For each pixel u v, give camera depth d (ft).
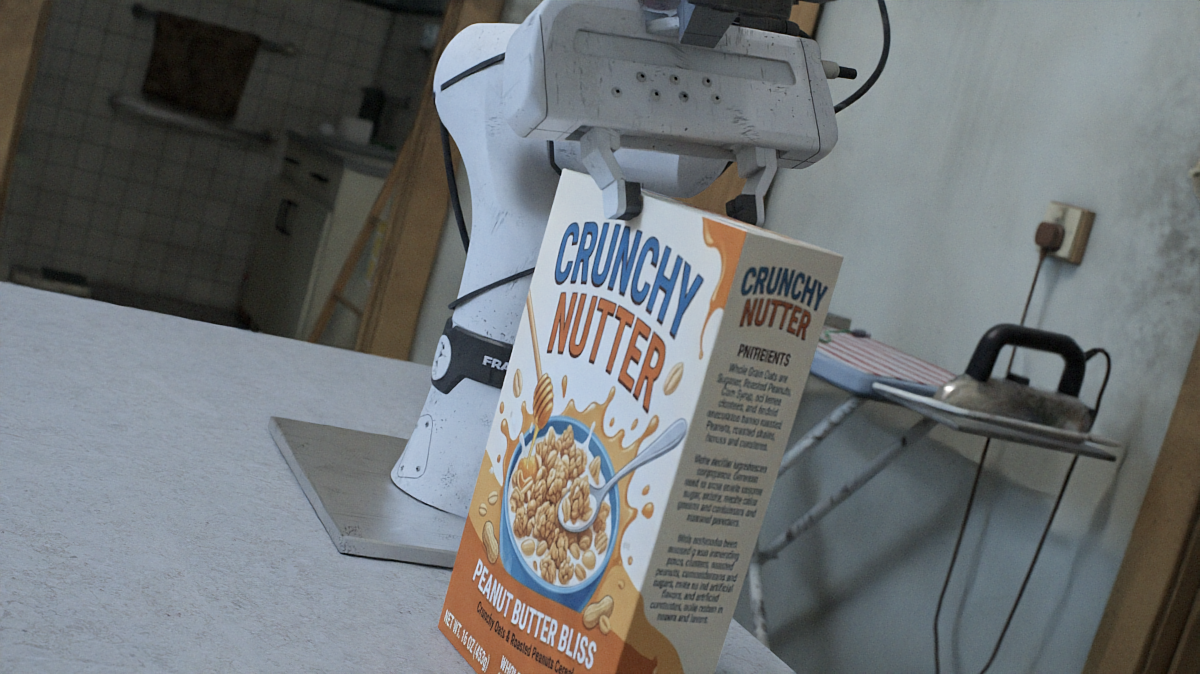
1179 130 6.339
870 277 8.270
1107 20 6.874
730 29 2.613
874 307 8.184
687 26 2.480
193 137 17.314
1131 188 6.555
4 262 14.448
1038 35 7.321
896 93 8.358
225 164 17.578
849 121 8.740
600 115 2.437
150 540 2.888
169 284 17.648
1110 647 6.080
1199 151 6.210
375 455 3.915
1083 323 6.690
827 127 2.661
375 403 4.741
